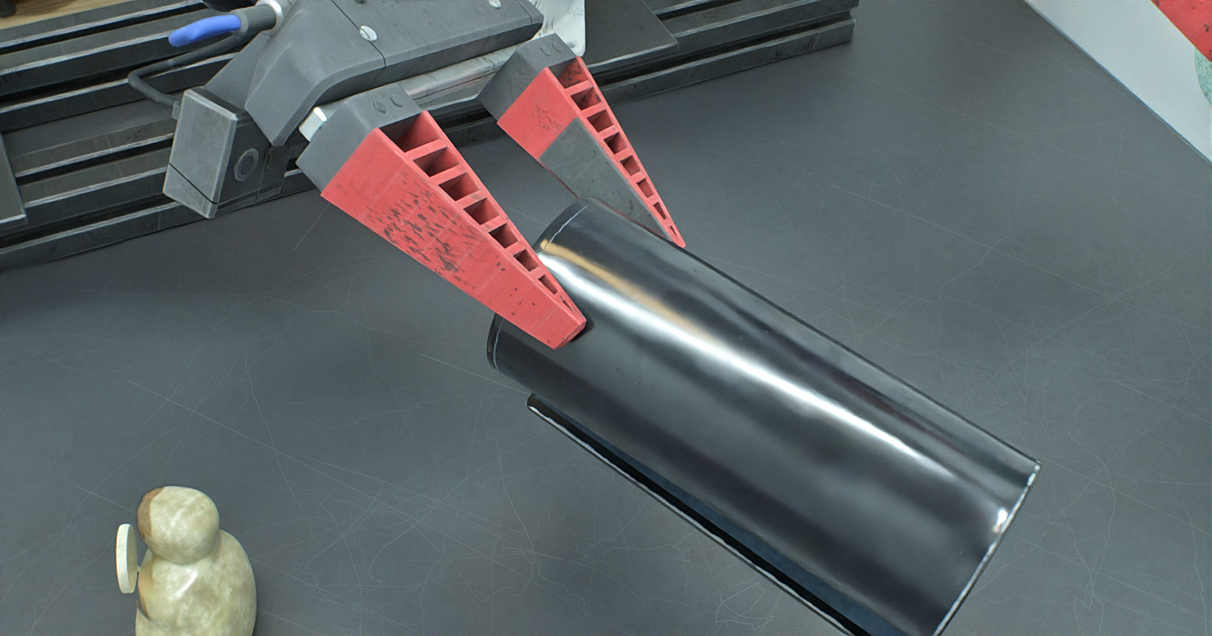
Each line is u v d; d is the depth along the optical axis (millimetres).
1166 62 823
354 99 408
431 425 659
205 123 490
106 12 795
